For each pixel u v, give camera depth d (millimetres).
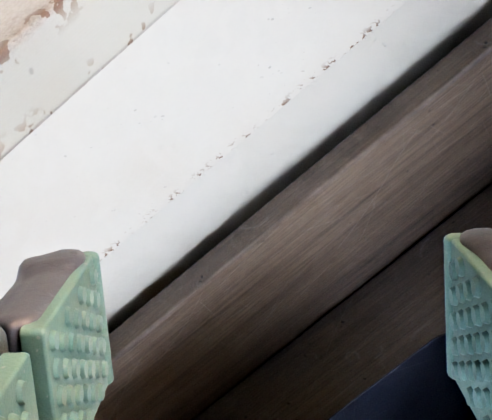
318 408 544
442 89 486
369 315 557
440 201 550
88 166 464
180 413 588
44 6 151
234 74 461
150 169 478
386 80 515
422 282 548
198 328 536
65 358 118
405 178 522
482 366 111
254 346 572
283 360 577
